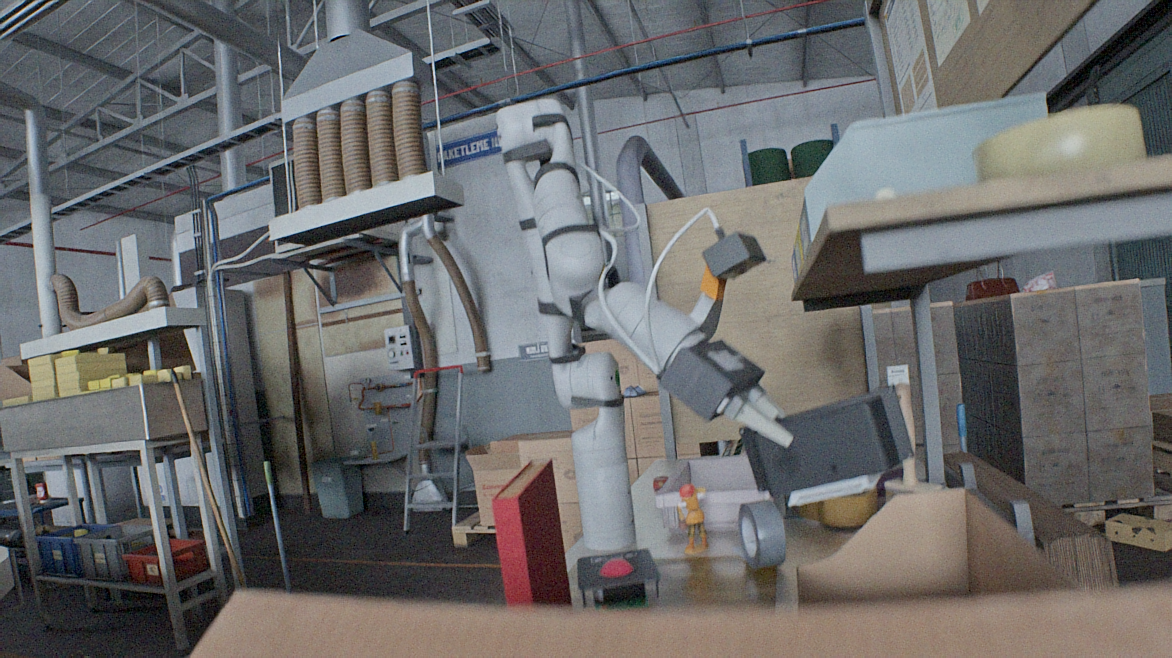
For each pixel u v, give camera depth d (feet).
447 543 13.031
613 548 3.281
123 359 9.335
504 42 29.504
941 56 2.460
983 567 1.863
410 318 16.296
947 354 8.951
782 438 2.007
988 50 1.963
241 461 16.257
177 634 8.079
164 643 8.577
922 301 3.482
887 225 1.095
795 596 2.339
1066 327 8.363
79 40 22.606
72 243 35.747
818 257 1.515
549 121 2.837
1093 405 8.303
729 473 4.164
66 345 9.189
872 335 5.034
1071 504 8.567
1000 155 1.213
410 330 16.241
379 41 8.001
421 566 11.574
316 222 8.296
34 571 9.270
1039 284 10.211
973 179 1.708
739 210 5.384
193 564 8.718
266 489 18.119
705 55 11.740
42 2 10.789
